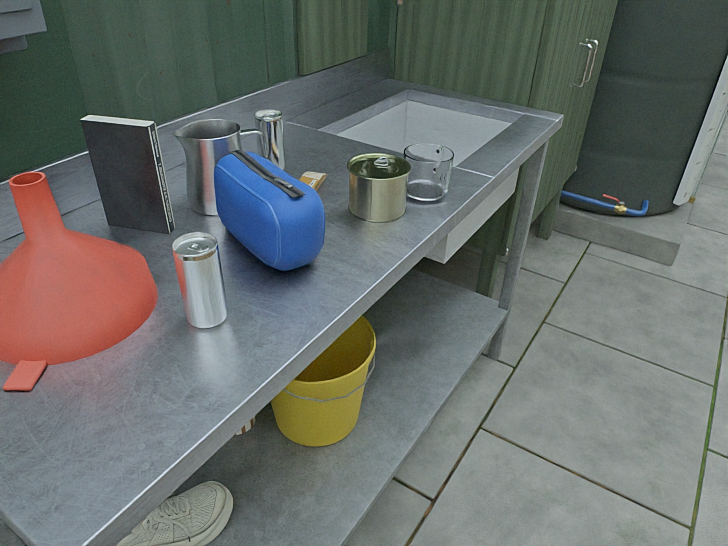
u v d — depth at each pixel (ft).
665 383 5.930
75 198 3.009
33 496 1.585
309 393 3.794
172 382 1.983
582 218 8.297
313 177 3.314
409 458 5.059
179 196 3.197
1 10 2.110
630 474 4.959
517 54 4.820
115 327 2.120
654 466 5.035
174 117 3.526
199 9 3.357
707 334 6.635
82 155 2.959
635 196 7.996
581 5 5.186
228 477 4.009
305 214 2.387
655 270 7.791
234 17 3.652
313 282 2.521
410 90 5.141
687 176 7.837
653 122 7.357
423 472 4.937
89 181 3.048
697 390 5.851
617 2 6.796
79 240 2.160
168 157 3.462
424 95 5.085
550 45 4.742
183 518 3.482
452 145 5.170
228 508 3.669
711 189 10.137
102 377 1.991
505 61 4.908
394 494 4.746
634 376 6.011
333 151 3.817
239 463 4.113
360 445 4.282
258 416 4.493
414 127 5.307
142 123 2.539
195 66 3.481
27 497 1.581
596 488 4.833
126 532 1.600
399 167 3.003
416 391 4.770
